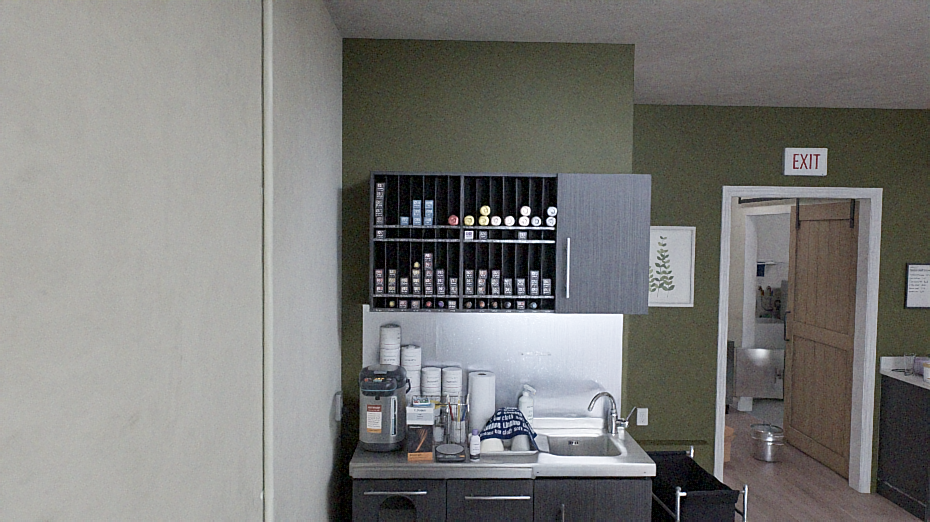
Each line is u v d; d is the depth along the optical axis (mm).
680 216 4490
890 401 4474
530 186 2938
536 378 3090
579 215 2758
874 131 4502
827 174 4506
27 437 766
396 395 2708
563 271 2767
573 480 2653
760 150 4485
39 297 786
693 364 4540
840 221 4959
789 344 5652
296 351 2142
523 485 2647
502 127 3035
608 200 2758
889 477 4475
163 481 1139
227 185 1453
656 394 4542
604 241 2766
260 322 1723
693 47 3082
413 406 2637
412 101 3018
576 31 2859
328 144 2675
